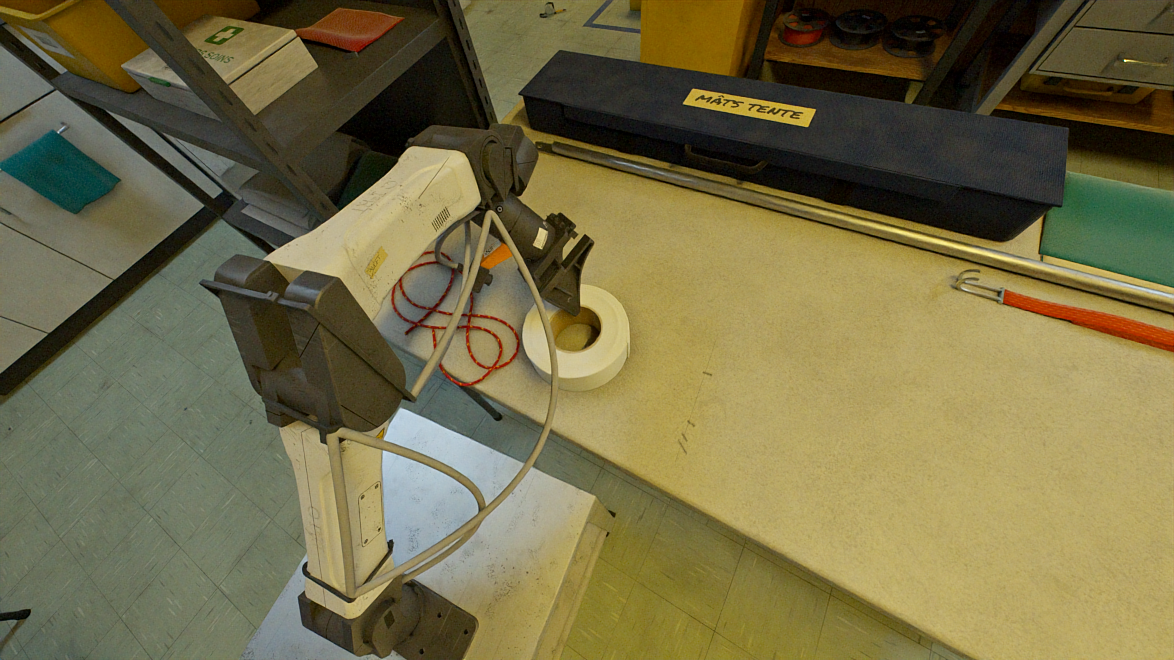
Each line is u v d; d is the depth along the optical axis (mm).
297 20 863
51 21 680
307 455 295
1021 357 497
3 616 1194
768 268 610
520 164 454
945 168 553
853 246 608
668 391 539
